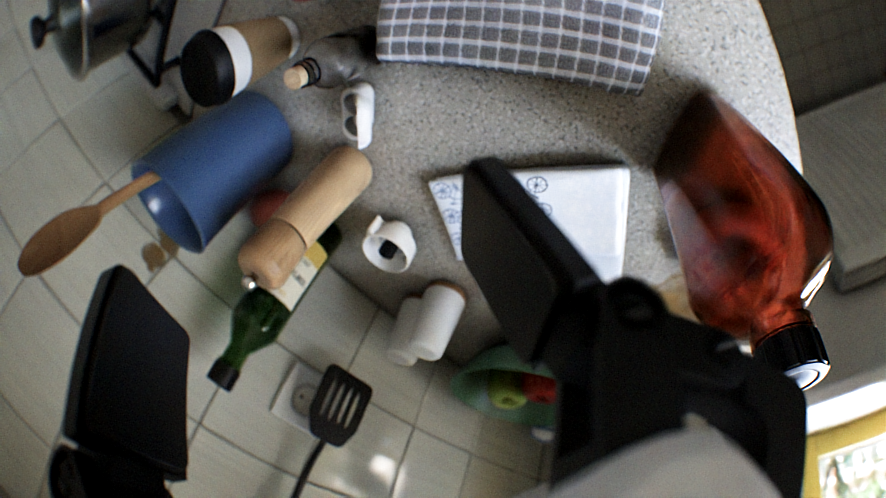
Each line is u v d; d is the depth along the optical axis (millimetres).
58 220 96
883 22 321
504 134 269
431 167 312
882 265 346
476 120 265
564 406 58
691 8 153
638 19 129
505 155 285
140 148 267
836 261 428
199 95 171
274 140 287
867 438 293
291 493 318
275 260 220
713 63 175
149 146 281
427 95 256
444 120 271
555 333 56
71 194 178
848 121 508
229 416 299
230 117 239
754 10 134
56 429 110
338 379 388
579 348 51
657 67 194
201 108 302
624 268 347
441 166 309
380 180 338
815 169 551
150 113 279
